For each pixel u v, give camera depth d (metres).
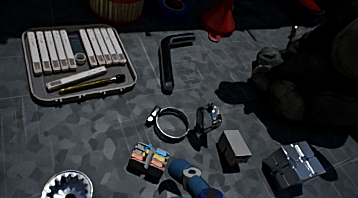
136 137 0.272
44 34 0.318
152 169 0.239
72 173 0.189
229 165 0.282
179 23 0.427
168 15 0.411
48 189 0.178
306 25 0.562
